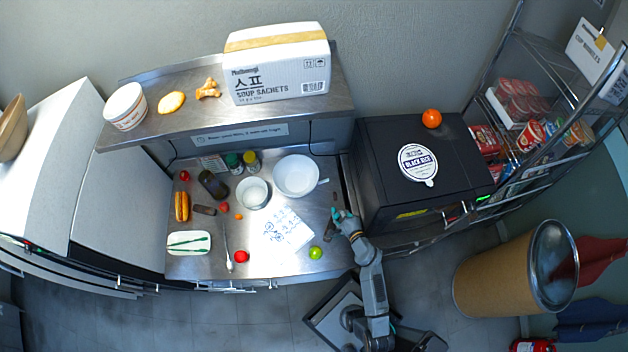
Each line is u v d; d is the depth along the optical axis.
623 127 0.500
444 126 0.894
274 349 1.375
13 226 0.234
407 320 1.474
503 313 1.015
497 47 0.675
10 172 0.316
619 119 0.480
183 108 0.577
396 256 1.581
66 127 0.442
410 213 0.723
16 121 0.305
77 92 0.482
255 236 0.947
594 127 0.744
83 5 0.359
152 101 0.600
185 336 1.364
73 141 0.475
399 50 0.743
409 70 0.824
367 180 0.839
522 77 0.866
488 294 1.125
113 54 0.543
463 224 0.971
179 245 0.911
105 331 1.230
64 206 0.414
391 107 0.996
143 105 0.548
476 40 0.700
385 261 1.731
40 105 0.475
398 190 0.746
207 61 0.666
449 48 0.738
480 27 0.648
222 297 1.566
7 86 0.357
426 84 0.894
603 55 0.351
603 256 0.594
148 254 0.821
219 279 0.854
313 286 1.638
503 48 0.723
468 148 0.838
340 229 0.865
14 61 0.314
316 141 1.120
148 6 0.463
